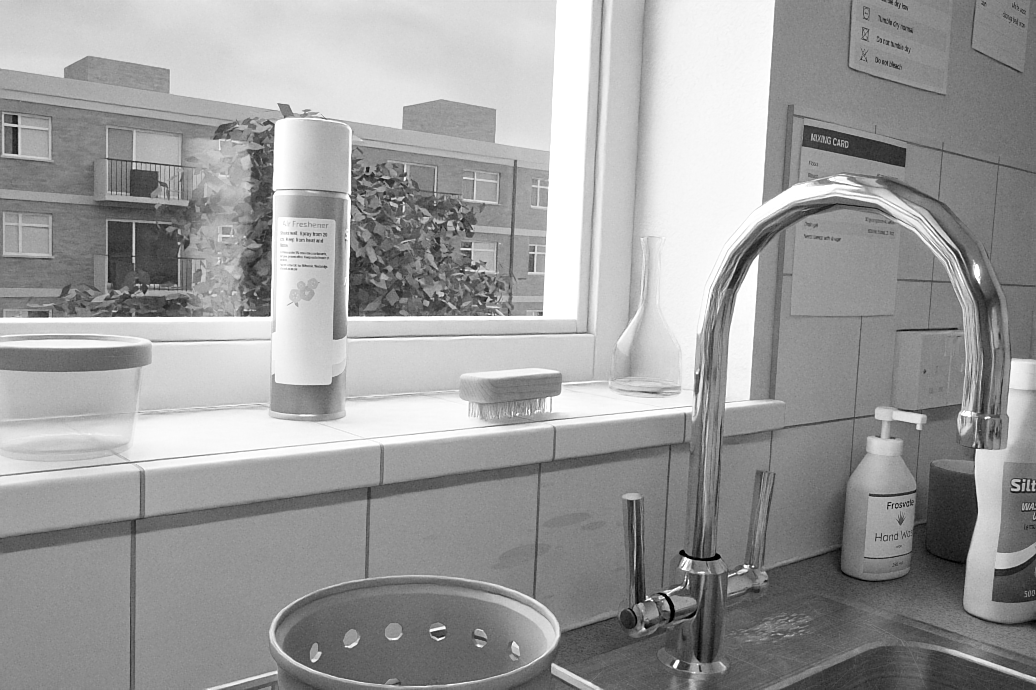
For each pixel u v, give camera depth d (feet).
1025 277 4.085
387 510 2.030
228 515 1.794
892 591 2.831
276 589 1.875
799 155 2.902
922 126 3.425
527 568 2.316
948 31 3.469
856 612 2.616
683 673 2.145
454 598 1.344
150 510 1.646
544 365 3.029
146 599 1.706
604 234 3.151
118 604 1.674
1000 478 2.560
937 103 3.481
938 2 3.402
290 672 1.052
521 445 2.199
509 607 1.302
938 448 3.699
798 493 3.076
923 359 3.350
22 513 1.512
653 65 3.157
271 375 2.218
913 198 1.752
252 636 1.850
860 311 3.211
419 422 2.232
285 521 1.874
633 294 3.253
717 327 2.116
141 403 2.206
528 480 2.291
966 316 1.679
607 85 3.101
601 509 2.470
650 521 2.604
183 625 1.756
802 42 2.895
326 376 2.195
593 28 3.084
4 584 1.550
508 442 2.172
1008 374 1.656
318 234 2.152
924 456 3.628
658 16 3.135
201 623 1.779
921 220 1.732
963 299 1.681
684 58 3.054
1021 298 4.079
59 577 1.605
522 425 2.250
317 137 2.131
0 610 1.550
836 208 1.894
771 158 2.847
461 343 2.803
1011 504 2.562
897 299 3.379
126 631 1.688
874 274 3.248
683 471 2.677
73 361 1.623
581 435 2.326
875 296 3.266
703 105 2.999
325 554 1.940
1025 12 3.877
